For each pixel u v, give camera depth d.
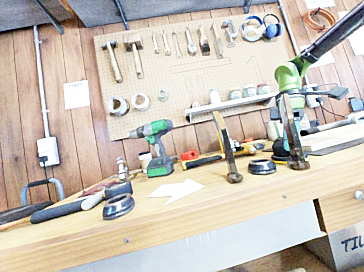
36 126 0.768
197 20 0.875
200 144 0.824
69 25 0.840
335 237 0.515
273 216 0.245
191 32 0.863
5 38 0.804
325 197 0.253
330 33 0.228
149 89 0.808
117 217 0.209
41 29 0.825
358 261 0.510
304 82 0.915
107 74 0.800
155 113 0.797
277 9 0.959
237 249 0.235
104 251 0.176
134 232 0.181
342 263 0.507
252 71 0.866
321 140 0.346
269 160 0.266
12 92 0.777
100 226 0.196
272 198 0.198
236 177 0.241
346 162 0.221
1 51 0.795
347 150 0.278
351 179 0.210
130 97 0.796
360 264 0.509
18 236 0.215
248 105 0.841
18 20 0.748
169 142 0.813
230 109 0.830
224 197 0.204
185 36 0.857
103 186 0.468
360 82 0.949
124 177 0.525
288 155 0.286
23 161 0.745
